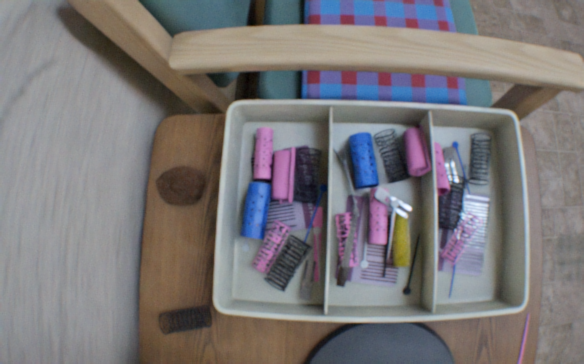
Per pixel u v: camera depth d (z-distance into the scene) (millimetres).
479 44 304
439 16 527
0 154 204
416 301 358
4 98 204
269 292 380
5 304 199
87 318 310
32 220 242
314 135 417
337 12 550
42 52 241
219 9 406
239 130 412
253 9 1126
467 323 345
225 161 366
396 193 390
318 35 324
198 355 372
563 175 882
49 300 254
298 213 395
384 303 362
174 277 397
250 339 371
